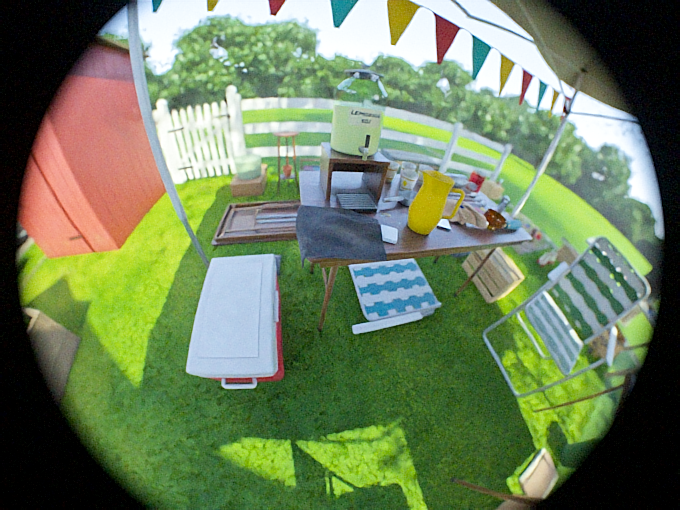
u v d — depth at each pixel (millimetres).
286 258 1412
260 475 451
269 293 801
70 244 872
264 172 2194
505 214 883
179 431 494
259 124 2112
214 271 840
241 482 404
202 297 727
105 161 908
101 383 461
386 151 2347
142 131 1333
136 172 1379
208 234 1502
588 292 606
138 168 1402
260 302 762
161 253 1264
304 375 851
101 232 1002
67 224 748
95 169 809
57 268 794
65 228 755
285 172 1974
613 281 452
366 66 446
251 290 795
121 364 604
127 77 820
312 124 2283
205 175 2285
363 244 532
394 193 812
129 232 1346
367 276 1275
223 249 1400
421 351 984
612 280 459
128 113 1033
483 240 639
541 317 739
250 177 1989
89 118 591
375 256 508
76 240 889
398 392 816
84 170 691
